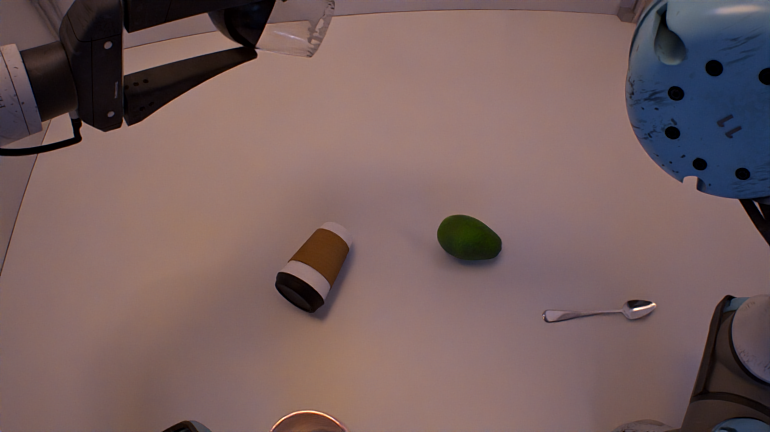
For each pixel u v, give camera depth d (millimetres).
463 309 551
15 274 551
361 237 601
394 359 519
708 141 98
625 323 540
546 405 489
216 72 365
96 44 235
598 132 707
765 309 295
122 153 670
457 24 842
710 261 585
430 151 676
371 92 738
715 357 353
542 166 667
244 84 748
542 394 496
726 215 629
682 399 483
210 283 561
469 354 522
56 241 584
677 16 84
